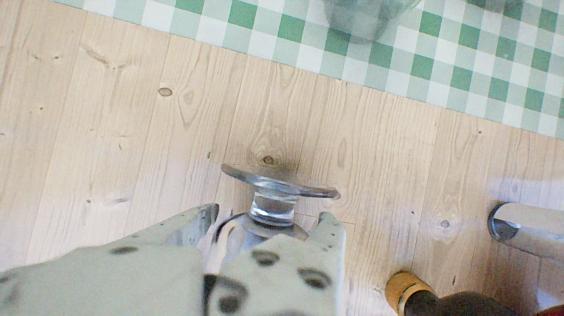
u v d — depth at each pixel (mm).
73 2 124
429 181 152
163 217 129
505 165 160
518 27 163
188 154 131
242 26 136
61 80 122
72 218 123
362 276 145
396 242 148
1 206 118
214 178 133
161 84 129
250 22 137
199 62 132
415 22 152
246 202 135
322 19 143
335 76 144
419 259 150
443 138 153
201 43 132
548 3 167
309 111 141
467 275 155
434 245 152
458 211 155
